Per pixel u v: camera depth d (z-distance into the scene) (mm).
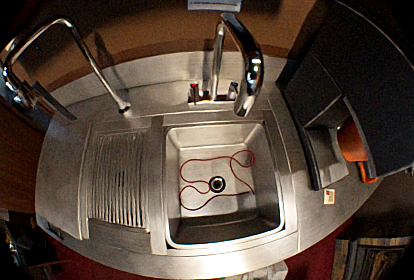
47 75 224
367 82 110
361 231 553
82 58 258
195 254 234
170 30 276
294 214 275
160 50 331
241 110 144
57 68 231
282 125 389
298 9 195
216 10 235
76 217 218
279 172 325
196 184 460
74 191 251
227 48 351
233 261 226
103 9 156
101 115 381
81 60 263
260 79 107
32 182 461
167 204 289
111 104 401
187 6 218
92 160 315
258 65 100
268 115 402
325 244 811
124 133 362
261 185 402
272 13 229
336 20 121
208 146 521
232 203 435
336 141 332
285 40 306
